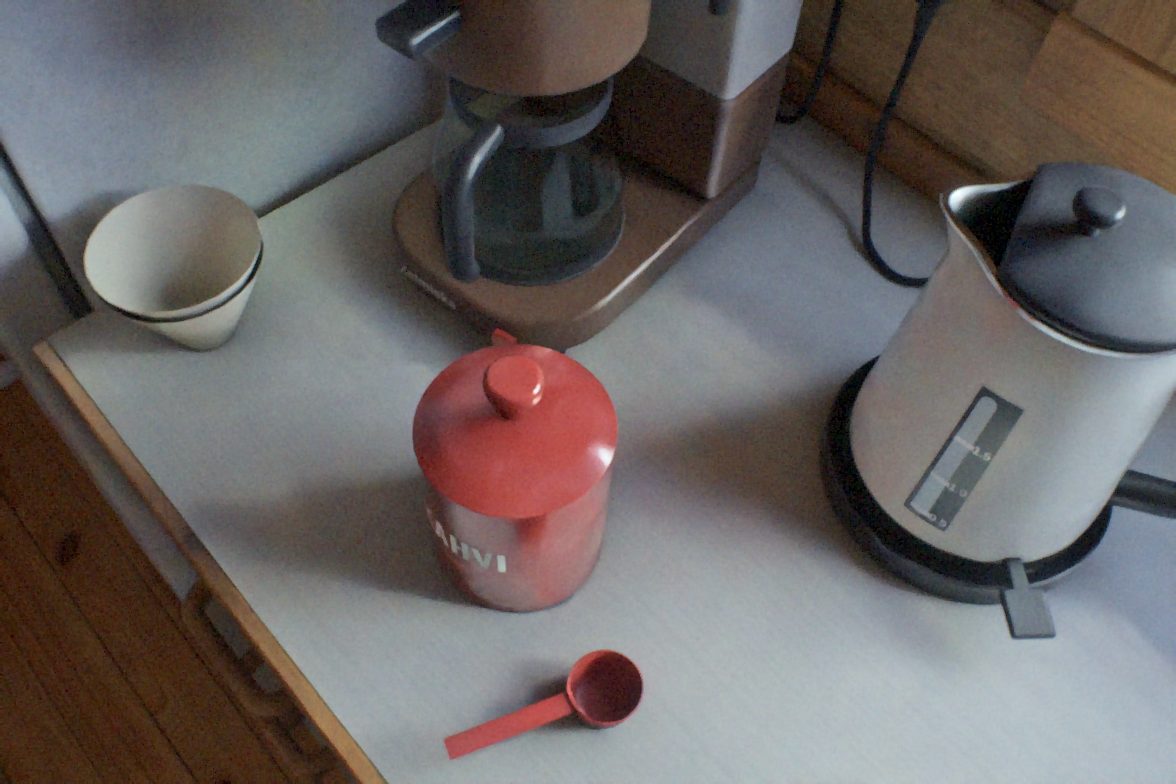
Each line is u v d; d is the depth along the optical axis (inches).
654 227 28.99
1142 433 20.80
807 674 23.50
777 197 31.90
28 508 64.25
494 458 20.41
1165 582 25.06
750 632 24.02
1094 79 25.48
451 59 22.11
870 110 31.96
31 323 28.85
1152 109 24.77
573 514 20.94
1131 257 19.04
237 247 27.26
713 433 27.03
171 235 27.35
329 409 27.05
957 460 21.84
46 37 23.90
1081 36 25.12
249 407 27.00
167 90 27.09
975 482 21.91
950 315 20.72
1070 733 22.92
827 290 29.88
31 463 66.05
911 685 23.43
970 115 29.84
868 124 32.23
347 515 25.36
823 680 23.44
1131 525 25.91
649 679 23.32
